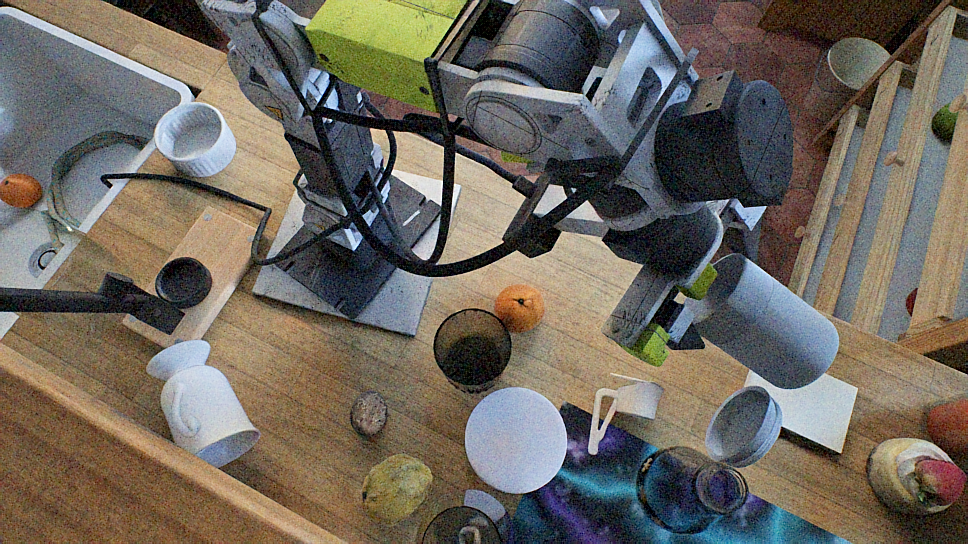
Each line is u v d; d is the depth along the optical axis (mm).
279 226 741
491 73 280
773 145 280
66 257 729
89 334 689
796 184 1789
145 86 869
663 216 325
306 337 689
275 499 624
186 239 715
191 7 1855
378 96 1904
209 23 1899
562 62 283
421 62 293
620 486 628
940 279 871
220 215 727
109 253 727
